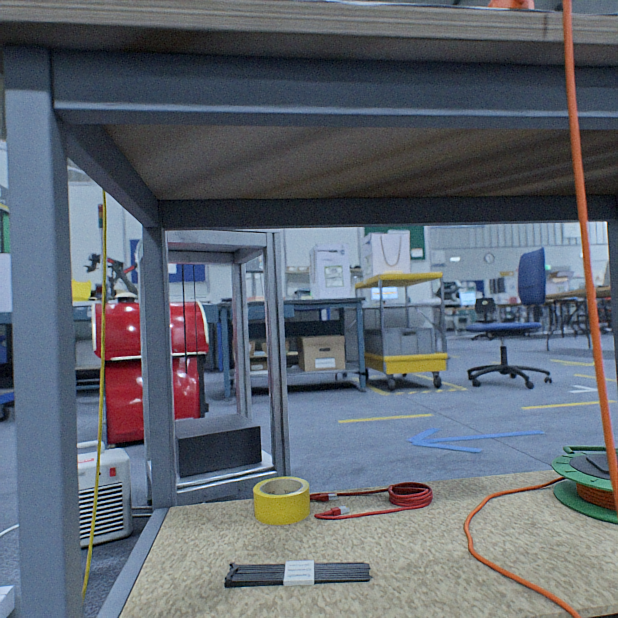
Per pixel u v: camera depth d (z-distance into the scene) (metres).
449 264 16.643
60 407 0.407
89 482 1.079
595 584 0.558
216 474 1.129
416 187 0.915
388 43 0.436
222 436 1.168
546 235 17.239
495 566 0.596
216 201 0.929
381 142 0.675
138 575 0.652
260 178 0.813
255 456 1.206
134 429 2.009
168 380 0.909
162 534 0.749
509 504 0.804
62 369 0.414
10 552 1.079
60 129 0.435
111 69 0.426
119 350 1.972
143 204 0.783
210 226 0.927
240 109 0.441
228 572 0.609
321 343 3.353
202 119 0.450
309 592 0.568
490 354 5.896
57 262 0.414
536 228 17.194
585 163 0.820
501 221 1.013
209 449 1.151
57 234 0.416
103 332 0.775
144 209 0.789
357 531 0.726
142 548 0.729
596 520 0.728
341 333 3.930
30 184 0.408
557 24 0.450
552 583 0.564
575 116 0.420
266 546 0.691
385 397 2.982
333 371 3.263
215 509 0.841
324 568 0.612
